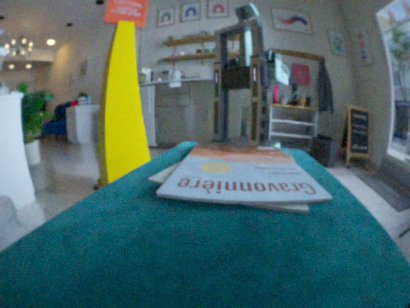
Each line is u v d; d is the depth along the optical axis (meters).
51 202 0.735
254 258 0.096
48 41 2.423
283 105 1.748
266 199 0.161
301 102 1.701
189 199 0.171
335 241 0.091
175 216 0.150
